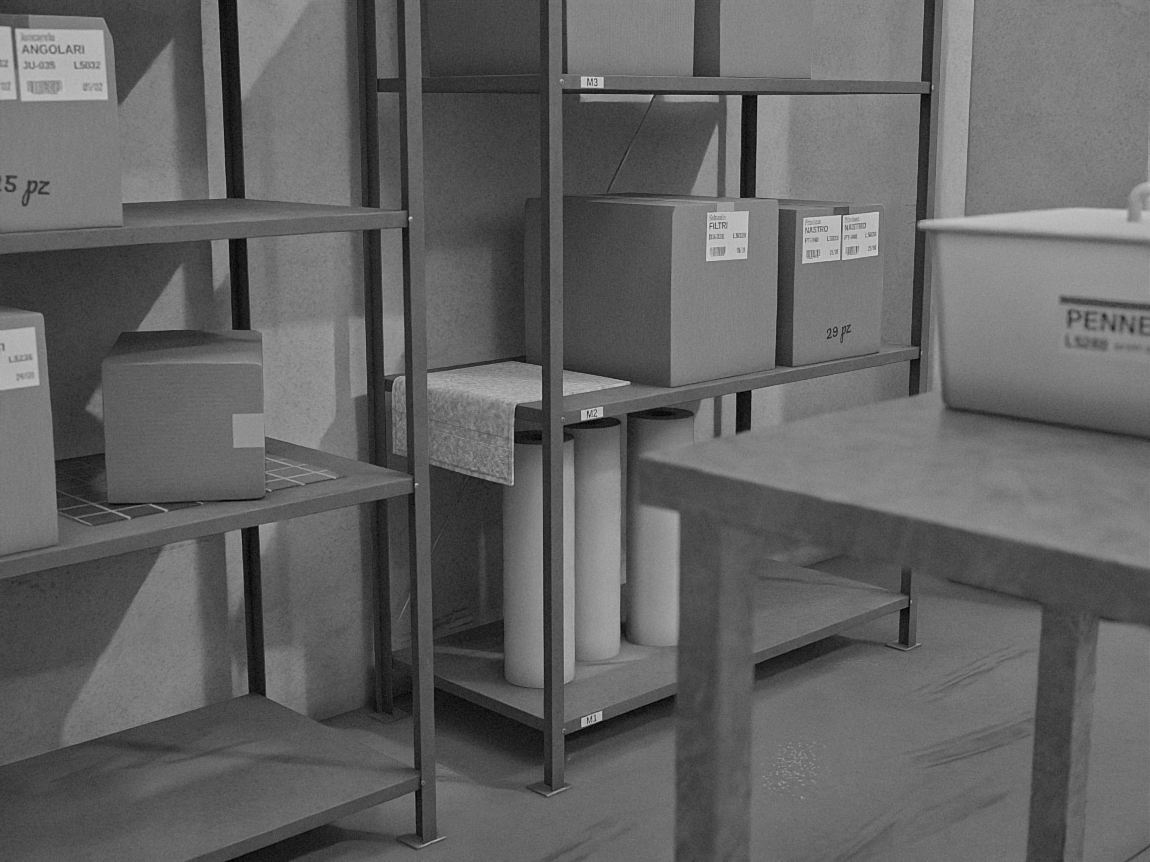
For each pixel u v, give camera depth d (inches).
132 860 85.91
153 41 100.96
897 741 113.97
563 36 98.76
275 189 108.86
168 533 82.34
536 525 109.20
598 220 112.30
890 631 138.03
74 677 103.43
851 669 128.68
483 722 117.67
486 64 104.55
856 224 121.04
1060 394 52.12
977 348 54.01
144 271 102.82
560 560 102.67
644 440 117.29
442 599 124.87
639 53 103.02
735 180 142.23
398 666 117.39
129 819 90.89
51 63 74.77
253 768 97.98
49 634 101.75
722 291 112.01
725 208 110.97
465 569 126.12
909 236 162.37
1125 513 41.18
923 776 107.97
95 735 105.10
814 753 111.89
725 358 113.29
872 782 107.03
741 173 139.49
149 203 98.18
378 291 112.50
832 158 151.62
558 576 102.75
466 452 107.27
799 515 43.94
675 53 105.30
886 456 48.01
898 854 96.64
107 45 76.57
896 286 162.01
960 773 108.43
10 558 76.54
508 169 123.32
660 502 47.83
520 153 123.95
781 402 151.45
